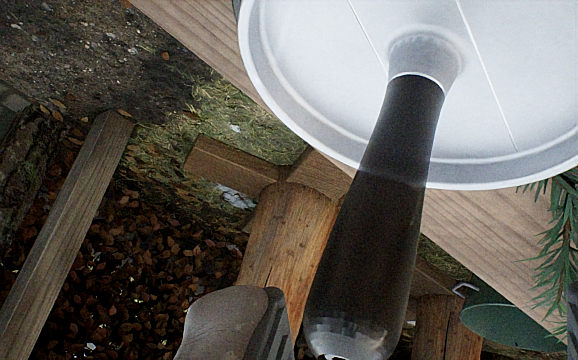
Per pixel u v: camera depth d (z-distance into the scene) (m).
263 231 1.892
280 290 0.104
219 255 2.684
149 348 2.358
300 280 1.852
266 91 0.245
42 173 2.021
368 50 0.228
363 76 0.239
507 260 0.390
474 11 0.204
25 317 1.699
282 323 0.101
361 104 0.251
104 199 2.212
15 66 1.895
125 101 1.897
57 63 1.827
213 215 2.381
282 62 0.245
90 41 1.704
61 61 1.813
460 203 0.351
